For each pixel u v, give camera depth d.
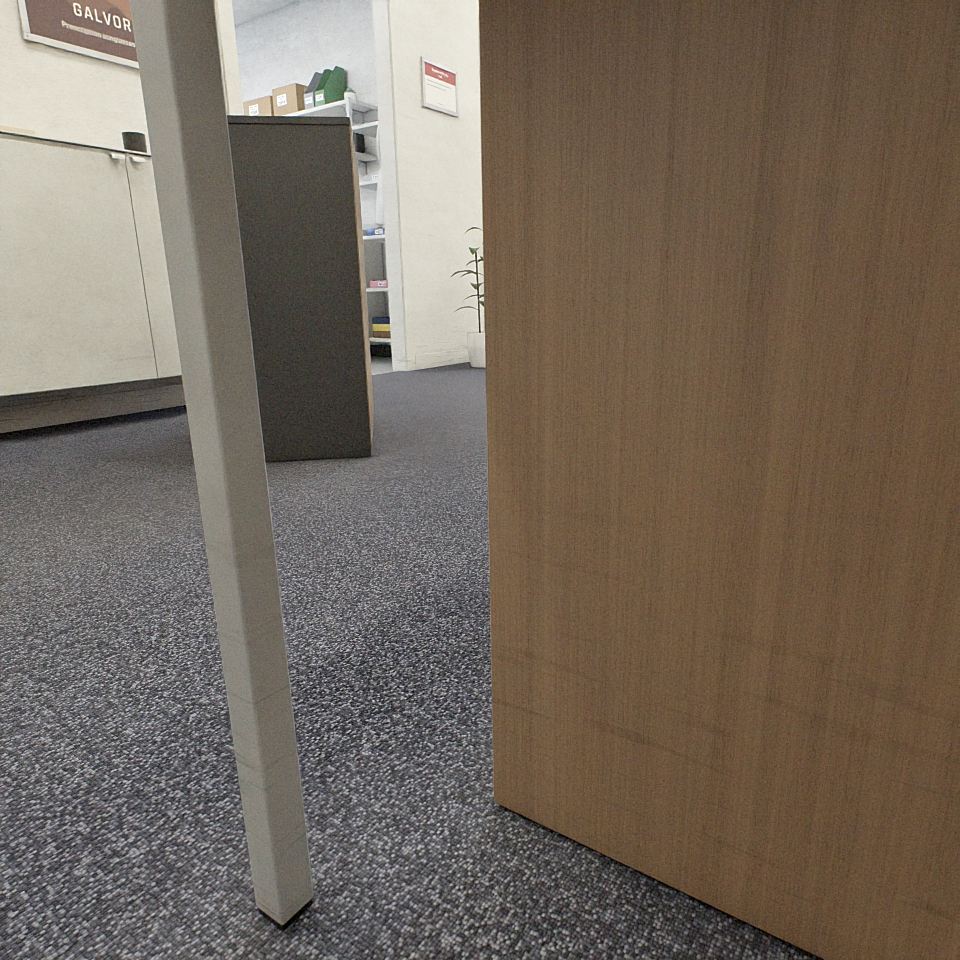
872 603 0.377
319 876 0.523
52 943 0.473
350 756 0.660
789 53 0.339
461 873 0.523
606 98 0.395
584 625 0.492
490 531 0.521
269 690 0.435
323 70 4.721
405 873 0.524
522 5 0.411
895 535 0.363
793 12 0.334
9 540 1.289
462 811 0.586
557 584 0.497
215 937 0.475
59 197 2.162
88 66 2.458
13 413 2.405
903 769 0.389
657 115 0.382
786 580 0.401
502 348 0.476
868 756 0.398
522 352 0.468
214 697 0.763
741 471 0.401
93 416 2.631
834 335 0.357
